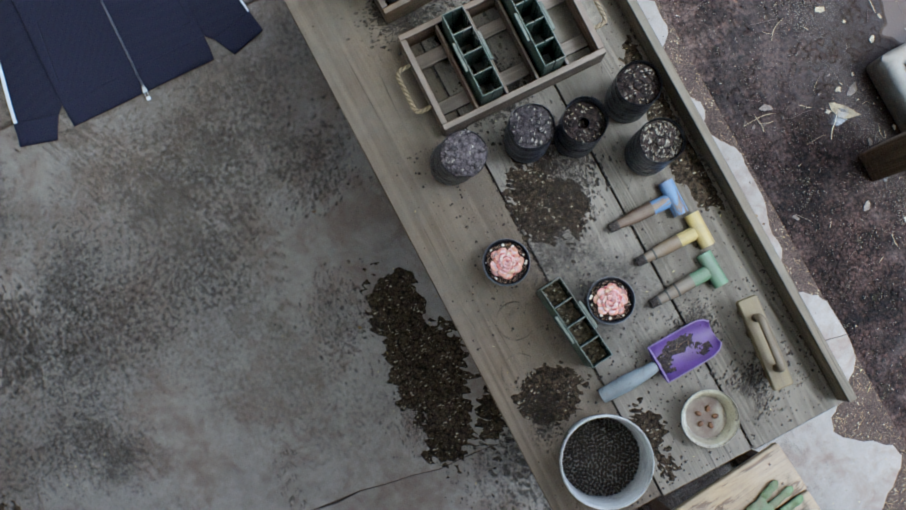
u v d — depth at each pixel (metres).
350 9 2.202
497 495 2.726
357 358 2.755
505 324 2.147
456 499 2.725
